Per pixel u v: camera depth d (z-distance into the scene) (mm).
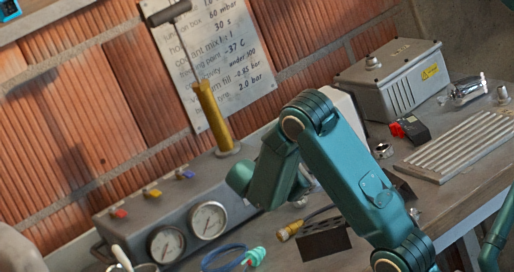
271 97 2422
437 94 2423
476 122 2215
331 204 2092
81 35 2131
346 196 1457
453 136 2190
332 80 2515
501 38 2788
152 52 2227
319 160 1447
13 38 1831
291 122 1437
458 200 1985
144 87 2229
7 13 1859
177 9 2071
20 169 2100
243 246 2053
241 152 2182
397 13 2597
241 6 2330
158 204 2081
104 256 2045
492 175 2030
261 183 1562
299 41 2440
